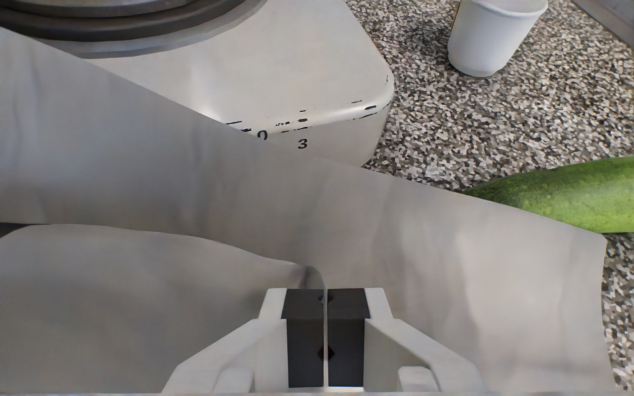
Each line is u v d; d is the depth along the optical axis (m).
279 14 0.214
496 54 0.284
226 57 0.186
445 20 0.356
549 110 0.293
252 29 0.202
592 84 0.319
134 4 0.173
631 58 0.350
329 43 0.202
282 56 0.191
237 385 0.058
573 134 0.279
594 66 0.336
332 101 0.175
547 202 0.189
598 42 0.361
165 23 0.182
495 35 0.270
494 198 0.187
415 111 0.276
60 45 0.173
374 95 0.181
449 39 0.308
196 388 0.058
